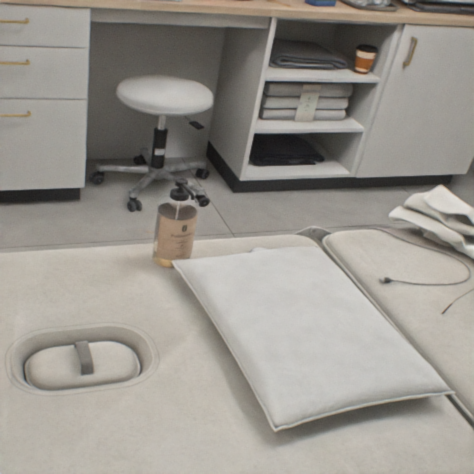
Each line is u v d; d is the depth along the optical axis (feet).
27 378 3.356
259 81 8.164
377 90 8.758
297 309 3.605
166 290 4.006
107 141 9.582
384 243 4.830
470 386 3.645
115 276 4.063
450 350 3.879
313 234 4.962
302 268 3.965
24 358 3.463
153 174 8.831
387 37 8.441
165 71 9.167
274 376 3.203
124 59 8.885
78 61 7.257
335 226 8.882
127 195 8.904
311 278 3.870
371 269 4.533
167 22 7.410
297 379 3.195
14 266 4.038
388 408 3.385
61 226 8.040
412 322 4.084
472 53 8.757
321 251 4.682
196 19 7.487
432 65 8.688
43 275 3.987
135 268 4.167
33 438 2.952
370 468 3.060
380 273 4.498
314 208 9.248
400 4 8.684
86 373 3.356
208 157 10.168
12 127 7.510
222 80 9.318
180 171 9.719
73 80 7.376
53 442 2.944
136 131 9.619
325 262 4.081
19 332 3.530
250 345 3.377
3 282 3.883
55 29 6.969
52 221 8.112
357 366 3.312
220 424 3.153
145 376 3.364
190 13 7.423
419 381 3.332
